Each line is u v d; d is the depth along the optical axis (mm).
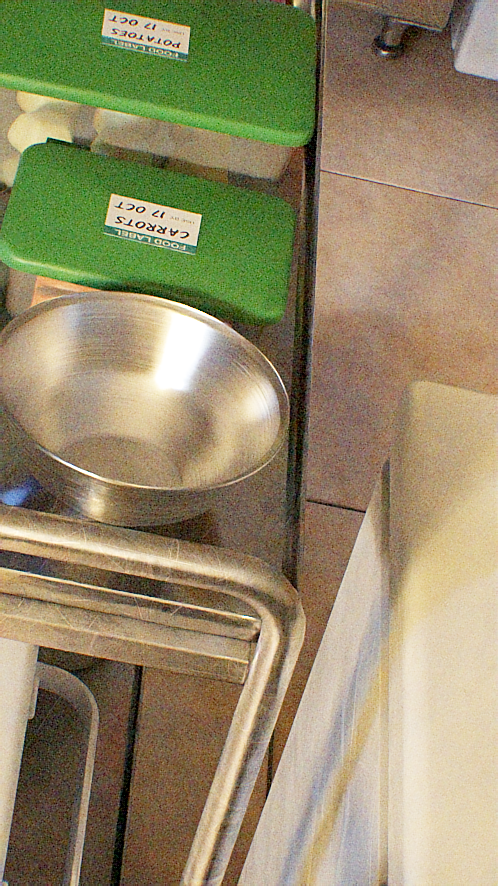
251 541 1509
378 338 3232
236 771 1479
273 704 1444
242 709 1453
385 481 1768
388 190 3500
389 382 3167
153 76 1689
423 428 1713
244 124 1671
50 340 1525
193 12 1765
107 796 2271
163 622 1441
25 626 1429
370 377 3166
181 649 1436
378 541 1728
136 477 1528
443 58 3810
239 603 1465
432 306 3313
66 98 1661
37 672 2045
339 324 3236
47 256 1569
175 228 1622
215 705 2670
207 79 1702
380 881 1486
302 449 1561
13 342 1493
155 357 1554
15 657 1899
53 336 1525
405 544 1631
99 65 1685
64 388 1541
